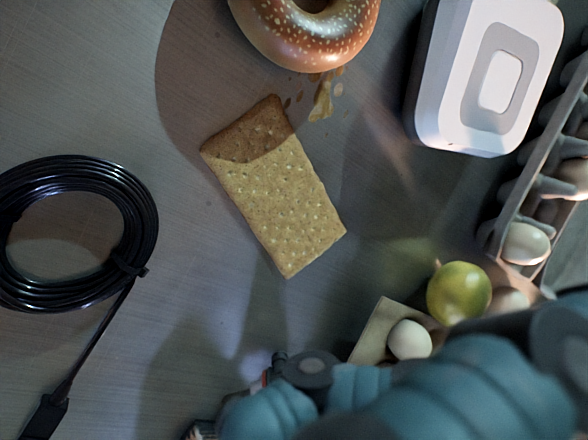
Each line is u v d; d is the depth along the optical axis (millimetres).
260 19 177
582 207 425
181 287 230
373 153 273
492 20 230
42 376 205
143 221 193
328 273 285
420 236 325
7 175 166
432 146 265
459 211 342
